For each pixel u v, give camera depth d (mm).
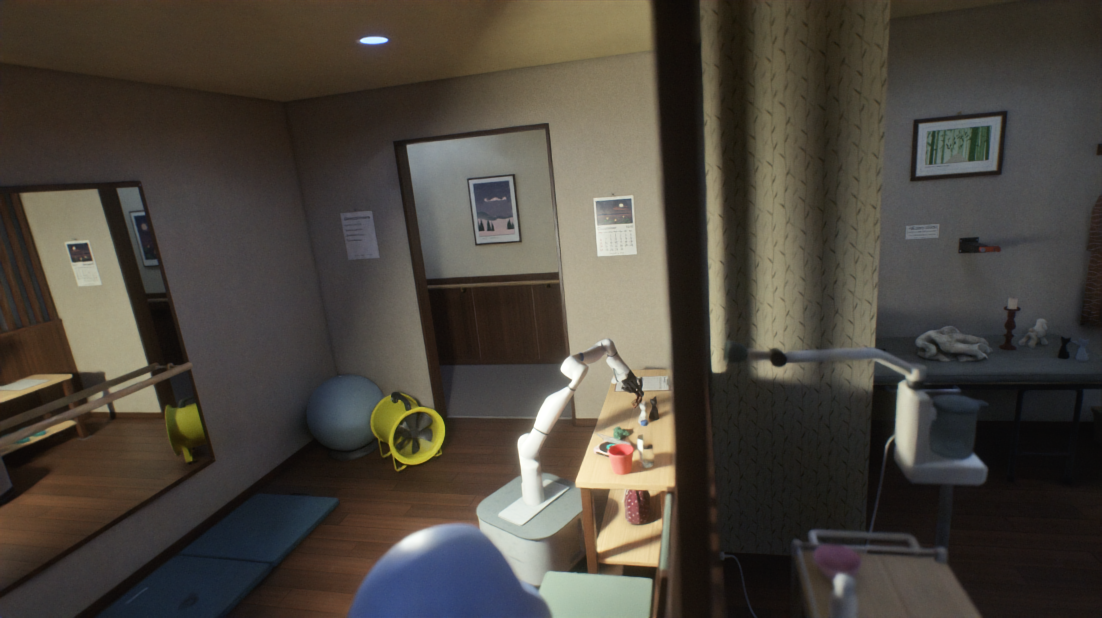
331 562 2809
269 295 3732
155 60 2500
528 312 5353
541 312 5325
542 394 4716
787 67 1969
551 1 2192
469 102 3645
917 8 2853
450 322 5556
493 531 2521
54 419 2321
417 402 4323
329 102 3848
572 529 2548
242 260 3515
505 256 5261
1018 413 2848
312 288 4160
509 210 5119
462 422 4313
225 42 2324
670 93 811
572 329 3899
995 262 3235
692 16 779
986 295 3290
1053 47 2919
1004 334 3037
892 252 3339
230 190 3439
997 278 3254
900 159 3204
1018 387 2767
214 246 3310
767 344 2234
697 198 841
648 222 3601
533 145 4941
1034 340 3007
